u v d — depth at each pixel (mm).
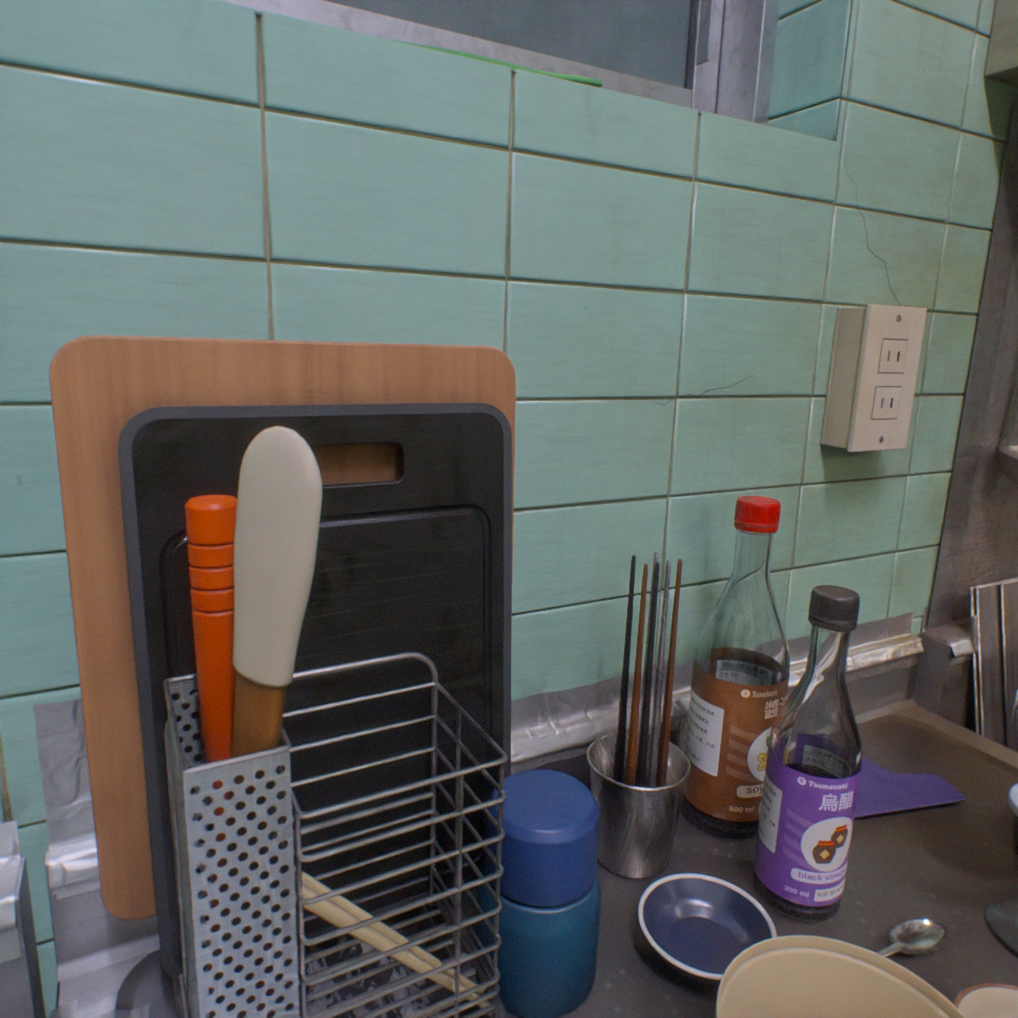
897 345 629
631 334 541
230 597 317
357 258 438
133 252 385
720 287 571
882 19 592
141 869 398
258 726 295
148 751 369
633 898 509
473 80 448
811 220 601
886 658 750
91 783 379
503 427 439
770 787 494
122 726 381
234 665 292
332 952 422
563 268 503
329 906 354
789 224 591
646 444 569
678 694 637
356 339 447
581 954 414
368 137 426
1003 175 699
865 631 752
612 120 498
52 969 440
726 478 616
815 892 483
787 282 603
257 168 403
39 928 431
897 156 632
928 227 670
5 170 352
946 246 687
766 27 631
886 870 544
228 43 384
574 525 553
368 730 411
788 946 396
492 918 414
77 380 345
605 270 519
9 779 408
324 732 413
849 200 617
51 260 368
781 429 635
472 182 461
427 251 456
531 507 534
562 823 402
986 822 604
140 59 368
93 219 372
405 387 424
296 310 427
